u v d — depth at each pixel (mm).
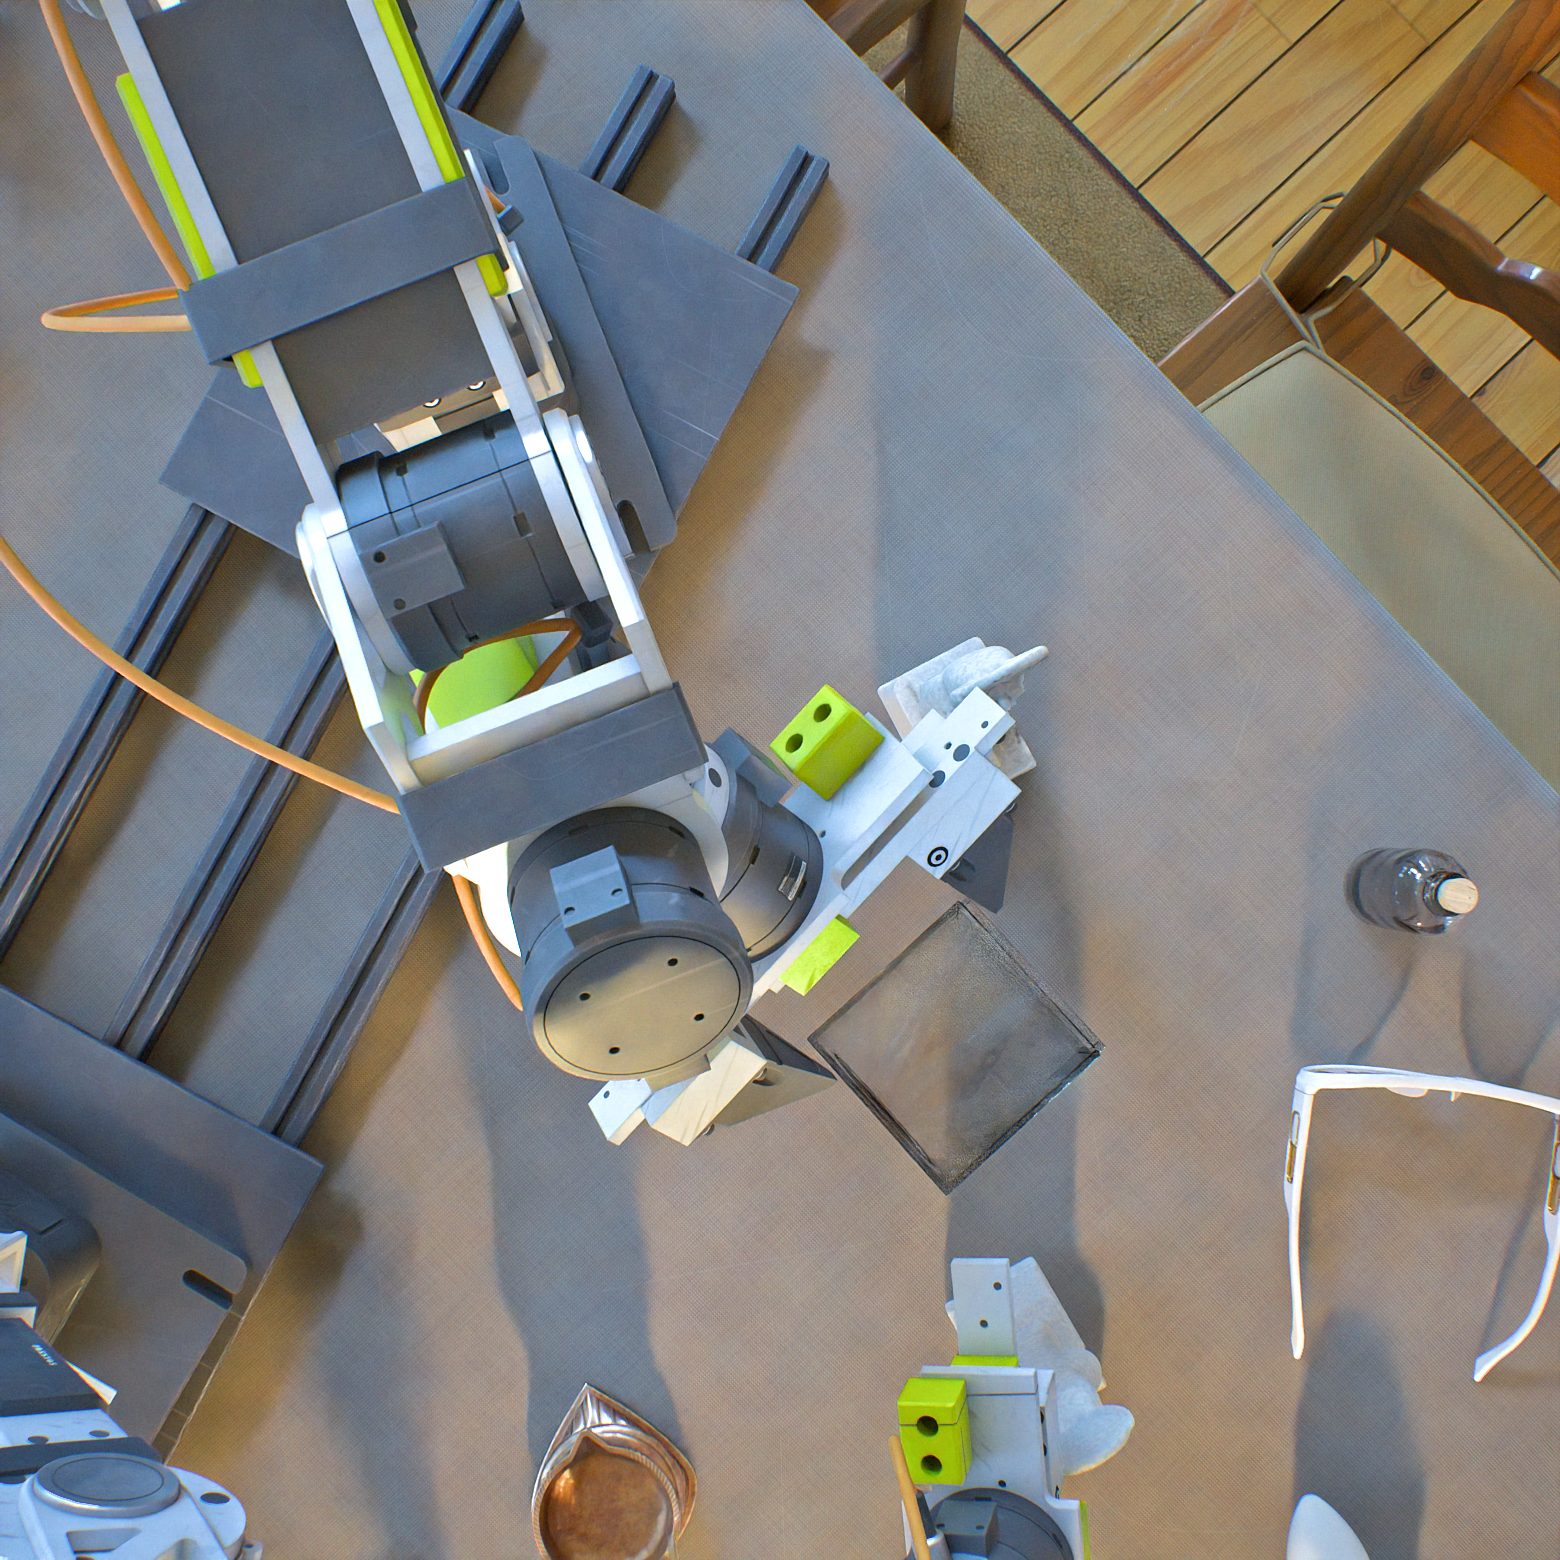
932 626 876
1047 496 879
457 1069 866
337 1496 857
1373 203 1024
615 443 840
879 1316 862
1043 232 1649
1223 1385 861
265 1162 835
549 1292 861
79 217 882
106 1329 822
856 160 881
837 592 876
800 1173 865
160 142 445
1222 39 1664
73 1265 788
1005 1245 864
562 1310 861
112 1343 822
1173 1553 858
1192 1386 861
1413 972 870
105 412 878
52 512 876
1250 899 871
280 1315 860
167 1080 837
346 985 845
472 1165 864
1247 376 1137
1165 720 875
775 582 876
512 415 480
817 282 882
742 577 876
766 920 581
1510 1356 863
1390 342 1166
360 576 466
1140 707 875
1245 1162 866
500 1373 860
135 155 883
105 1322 822
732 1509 858
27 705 872
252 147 450
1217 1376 862
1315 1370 862
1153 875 871
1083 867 871
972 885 643
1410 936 871
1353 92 1663
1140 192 1658
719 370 852
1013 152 1652
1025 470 879
